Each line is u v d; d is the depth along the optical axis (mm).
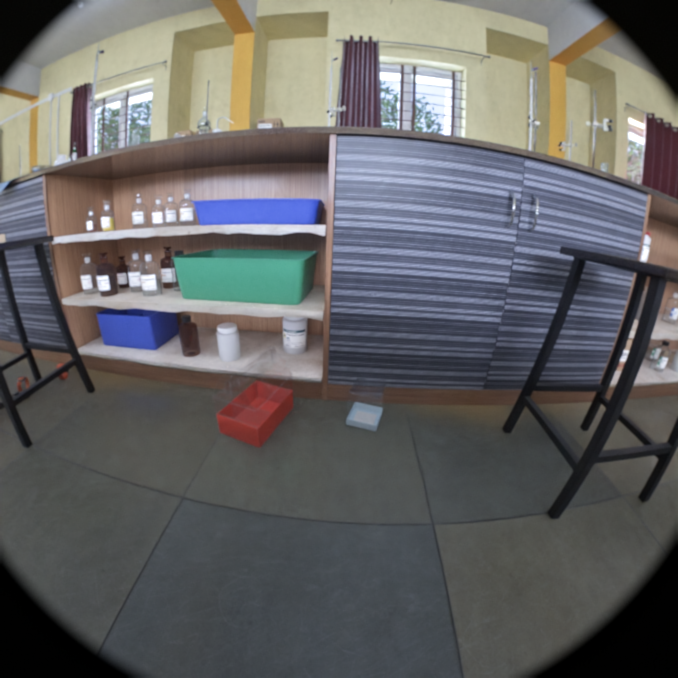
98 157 751
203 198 1187
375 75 2506
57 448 624
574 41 1740
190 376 1028
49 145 2867
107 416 805
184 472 649
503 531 503
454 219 777
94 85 982
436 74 2623
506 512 550
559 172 692
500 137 3084
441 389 971
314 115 3192
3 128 2736
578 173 684
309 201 854
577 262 592
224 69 2999
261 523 540
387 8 2225
